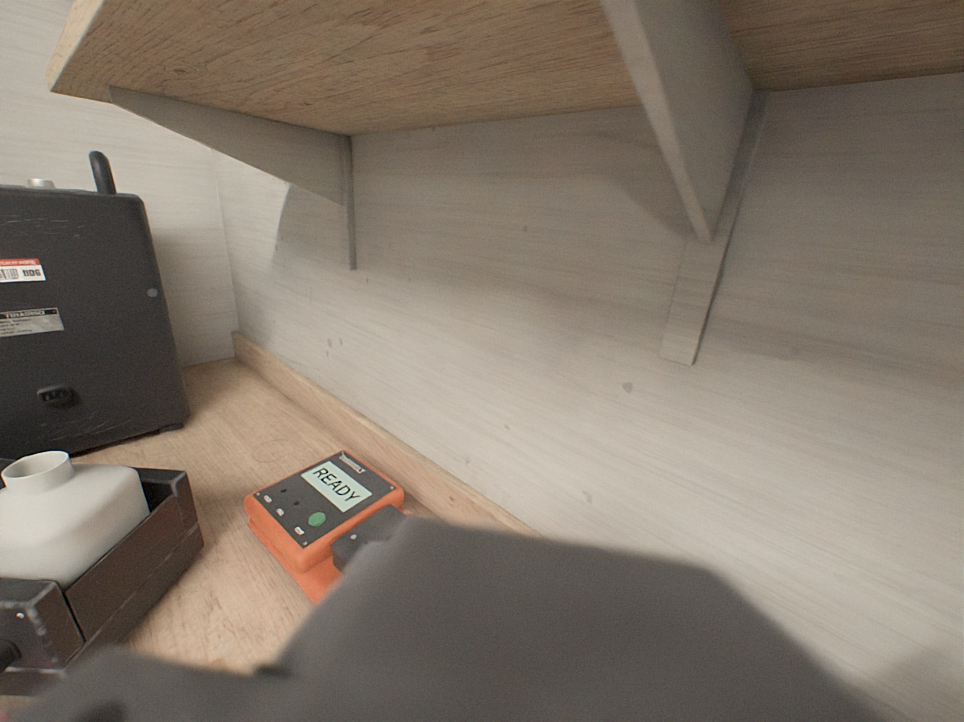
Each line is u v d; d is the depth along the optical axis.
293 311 0.764
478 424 0.478
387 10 0.172
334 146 0.511
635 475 0.352
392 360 0.572
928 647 0.244
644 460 0.343
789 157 0.236
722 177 0.231
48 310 0.525
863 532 0.253
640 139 0.288
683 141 0.161
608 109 0.298
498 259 0.400
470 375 0.467
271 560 0.459
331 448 0.674
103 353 0.581
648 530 0.356
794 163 0.235
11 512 0.306
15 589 0.284
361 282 0.580
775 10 0.148
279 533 0.428
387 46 0.211
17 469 0.326
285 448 0.664
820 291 0.240
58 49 0.300
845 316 0.235
